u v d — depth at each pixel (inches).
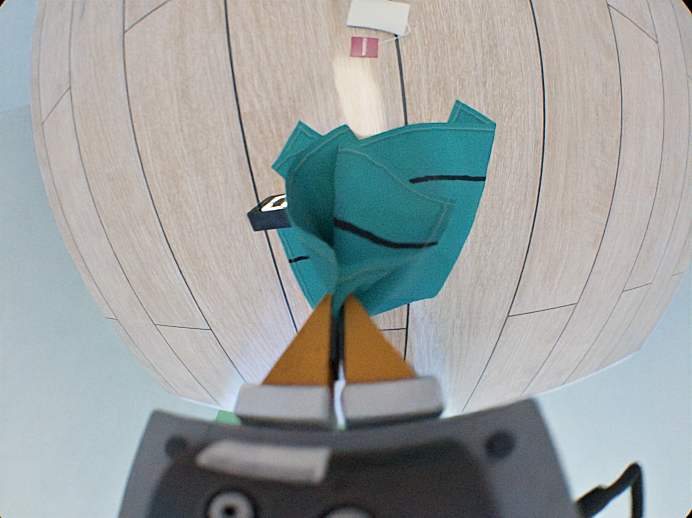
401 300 11.90
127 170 9.46
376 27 6.10
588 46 4.31
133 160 9.18
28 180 16.89
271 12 5.91
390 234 5.11
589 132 6.70
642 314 12.25
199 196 10.20
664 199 6.68
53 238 24.55
